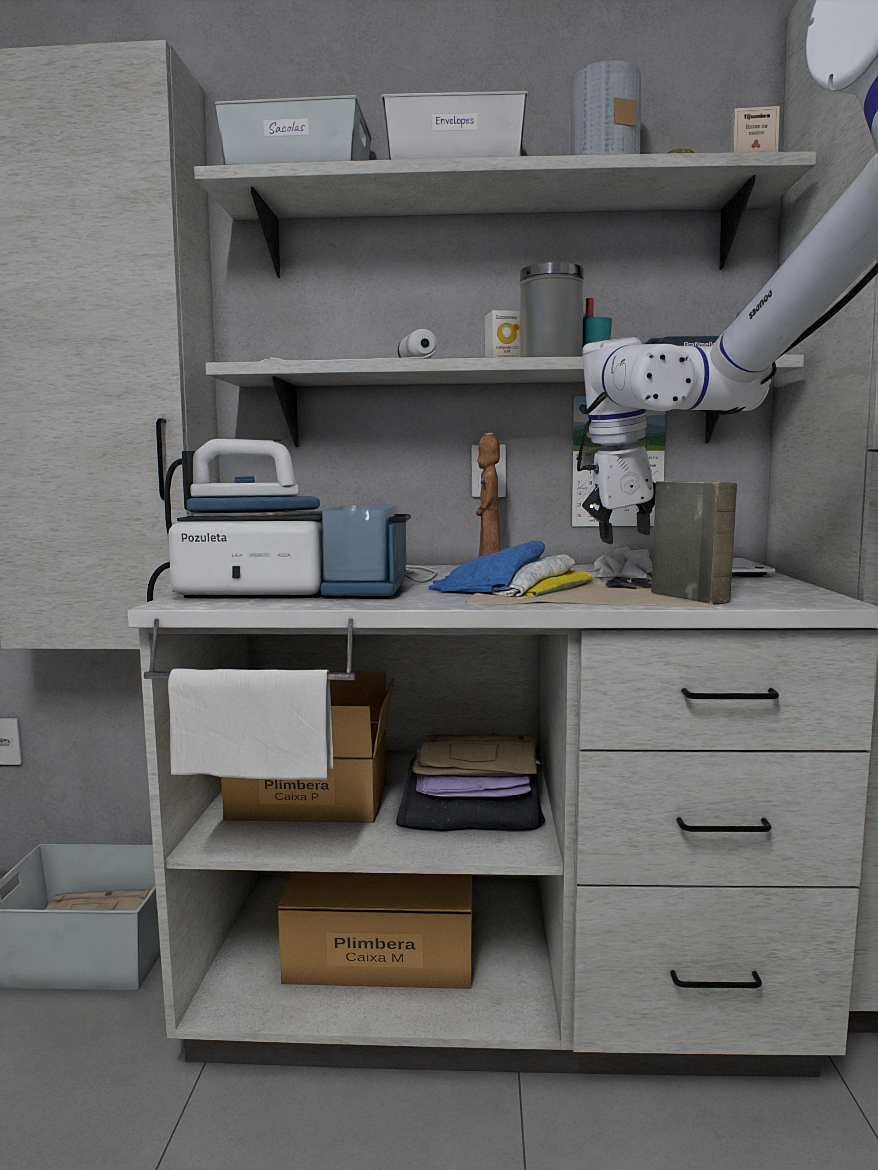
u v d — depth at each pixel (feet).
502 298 5.839
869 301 4.378
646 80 5.585
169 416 5.351
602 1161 4.142
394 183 5.129
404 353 5.348
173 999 4.646
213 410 5.974
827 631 4.102
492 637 6.165
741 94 5.568
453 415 5.972
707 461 5.932
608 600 4.360
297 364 5.200
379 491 6.076
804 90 5.207
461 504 6.061
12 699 6.448
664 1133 4.316
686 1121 4.395
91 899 6.181
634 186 5.207
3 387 5.376
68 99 5.096
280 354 5.969
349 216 5.788
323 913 5.019
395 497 6.077
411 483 6.057
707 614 4.054
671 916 4.358
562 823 4.506
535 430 5.959
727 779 4.236
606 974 4.424
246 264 5.889
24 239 5.233
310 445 6.052
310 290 5.894
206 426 5.820
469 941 4.999
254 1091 4.646
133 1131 4.350
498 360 5.138
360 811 5.016
